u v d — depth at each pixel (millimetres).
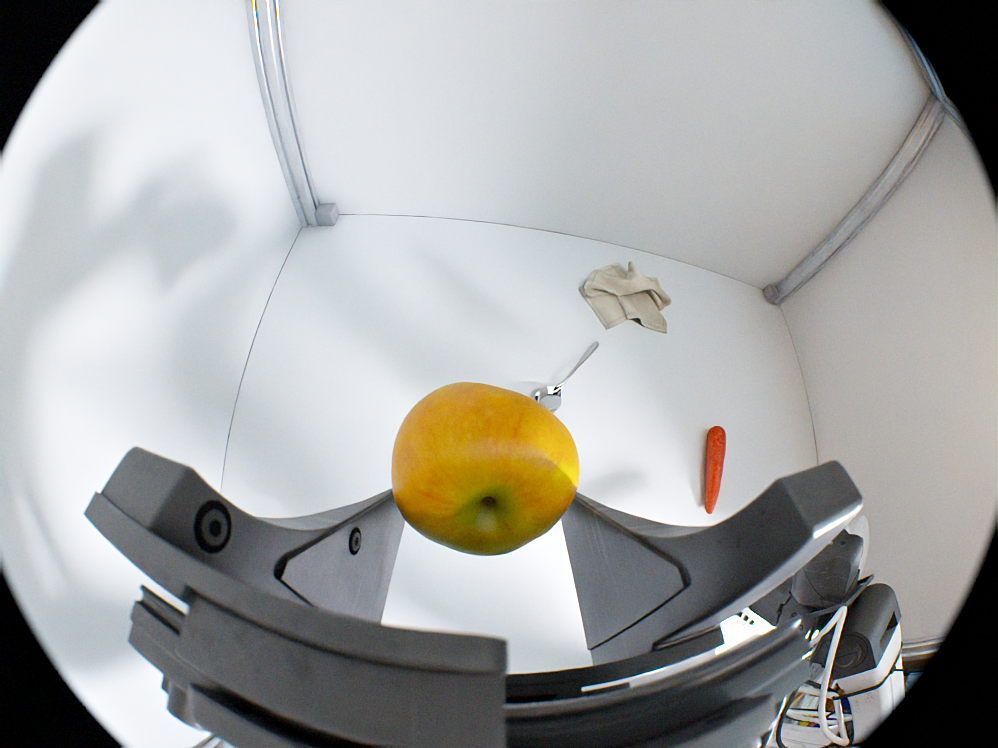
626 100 371
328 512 80
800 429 558
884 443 314
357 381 480
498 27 282
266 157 391
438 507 95
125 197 142
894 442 282
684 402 540
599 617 78
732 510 462
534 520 100
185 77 139
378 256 581
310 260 561
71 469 93
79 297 111
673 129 398
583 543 101
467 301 563
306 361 481
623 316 595
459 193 582
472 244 619
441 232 623
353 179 537
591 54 308
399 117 424
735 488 481
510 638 352
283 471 407
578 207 597
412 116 425
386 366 497
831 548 127
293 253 564
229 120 262
